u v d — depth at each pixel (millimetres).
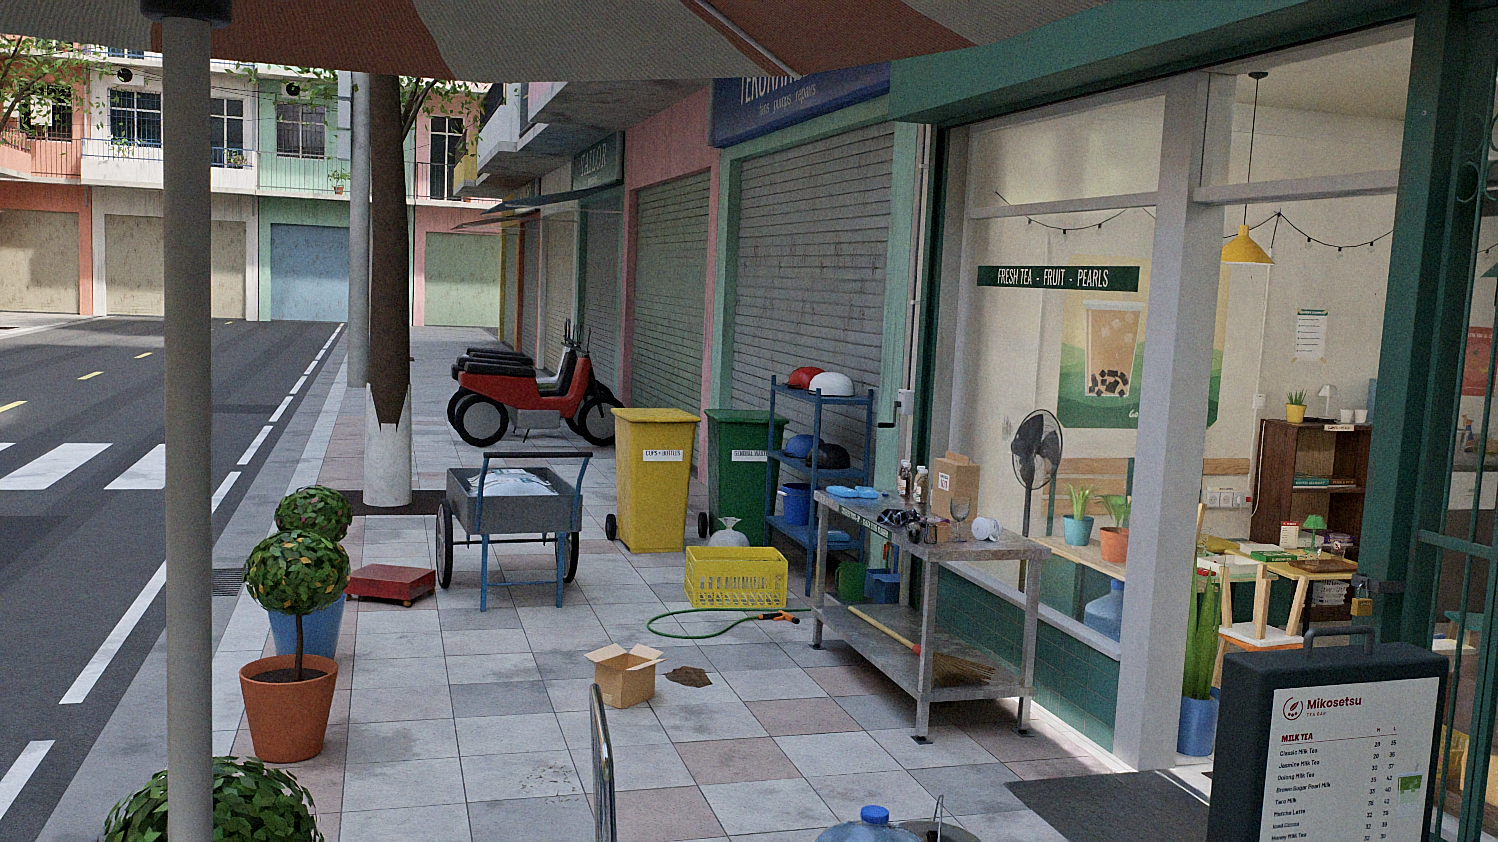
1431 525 3296
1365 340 7156
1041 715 5192
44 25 1695
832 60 1674
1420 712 2505
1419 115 3189
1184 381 4472
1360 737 2462
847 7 1444
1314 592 7010
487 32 1717
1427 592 3320
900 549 6570
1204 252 4429
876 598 6456
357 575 6443
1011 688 4909
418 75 1870
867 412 6951
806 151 8436
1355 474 7018
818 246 8177
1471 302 3104
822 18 1515
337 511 5267
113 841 2155
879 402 6874
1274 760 2399
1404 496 3258
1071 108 5171
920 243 6373
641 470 7763
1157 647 4581
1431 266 3190
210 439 1095
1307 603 6492
